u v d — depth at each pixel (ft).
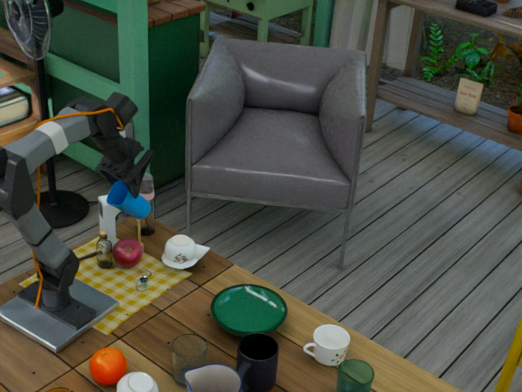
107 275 6.392
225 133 10.577
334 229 11.547
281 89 11.163
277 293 6.051
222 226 11.444
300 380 5.495
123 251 6.353
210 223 11.494
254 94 11.284
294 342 5.837
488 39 19.298
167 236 6.923
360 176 12.953
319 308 9.963
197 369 4.639
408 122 14.850
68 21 11.390
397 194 12.520
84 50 11.403
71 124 5.247
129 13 9.885
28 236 5.330
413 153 13.768
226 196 10.348
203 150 10.127
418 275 10.687
